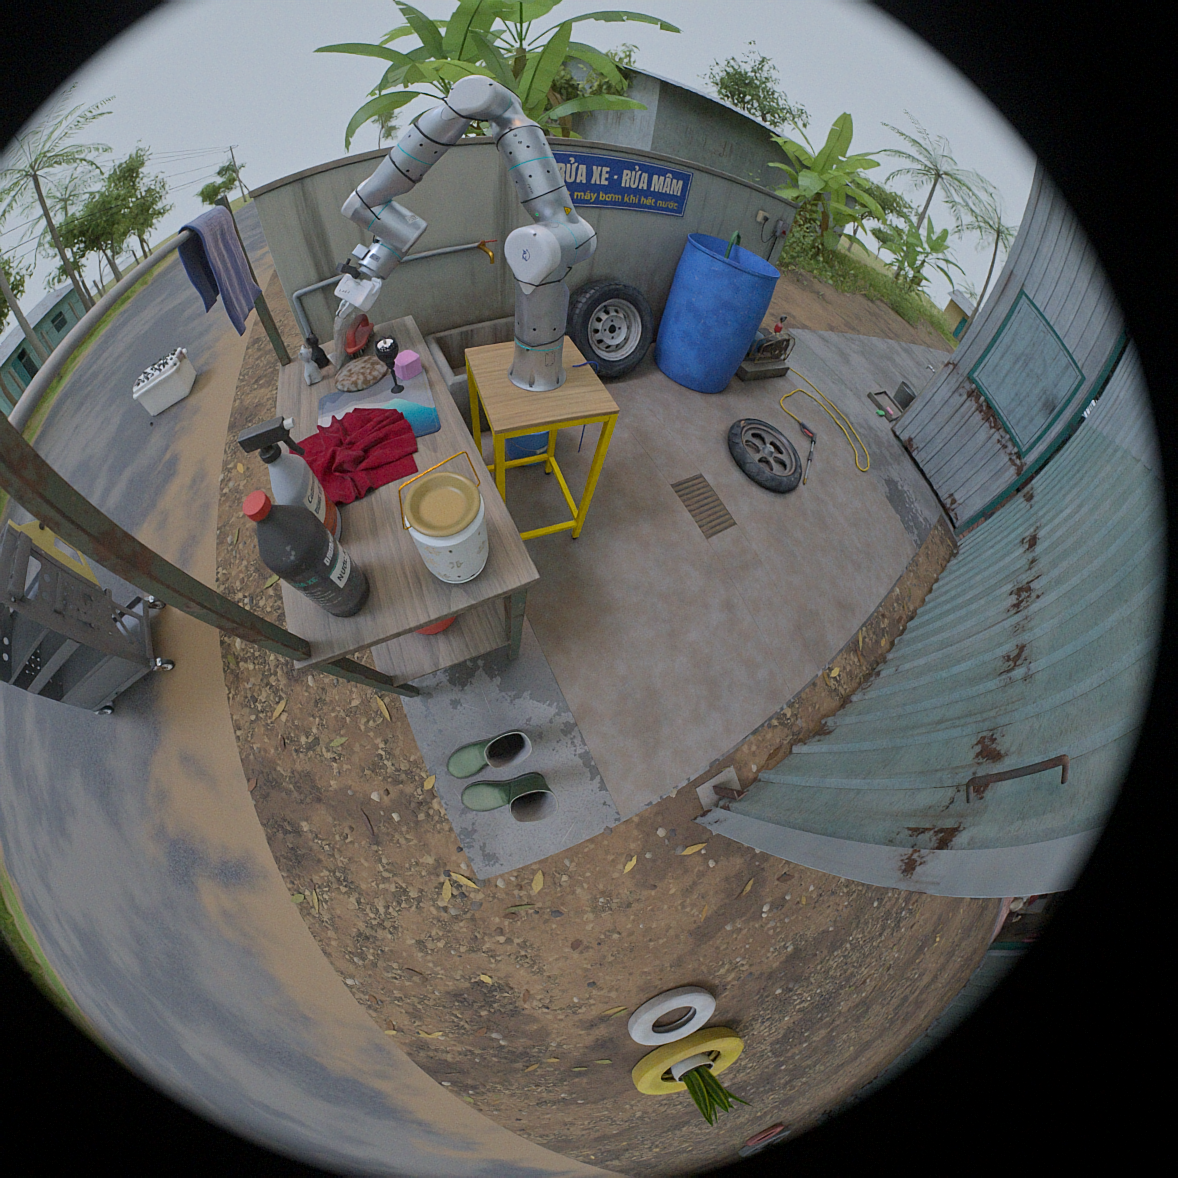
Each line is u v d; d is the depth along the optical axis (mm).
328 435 726
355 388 805
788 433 1905
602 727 1190
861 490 1739
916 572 1481
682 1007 555
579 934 819
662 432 1820
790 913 733
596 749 1155
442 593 593
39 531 553
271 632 432
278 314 2572
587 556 1487
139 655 1015
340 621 565
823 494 1696
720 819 855
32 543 502
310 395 819
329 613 570
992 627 485
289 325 2432
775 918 738
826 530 1583
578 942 798
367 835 985
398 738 1162
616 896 894
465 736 1175
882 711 778
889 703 809
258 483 1650
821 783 701
